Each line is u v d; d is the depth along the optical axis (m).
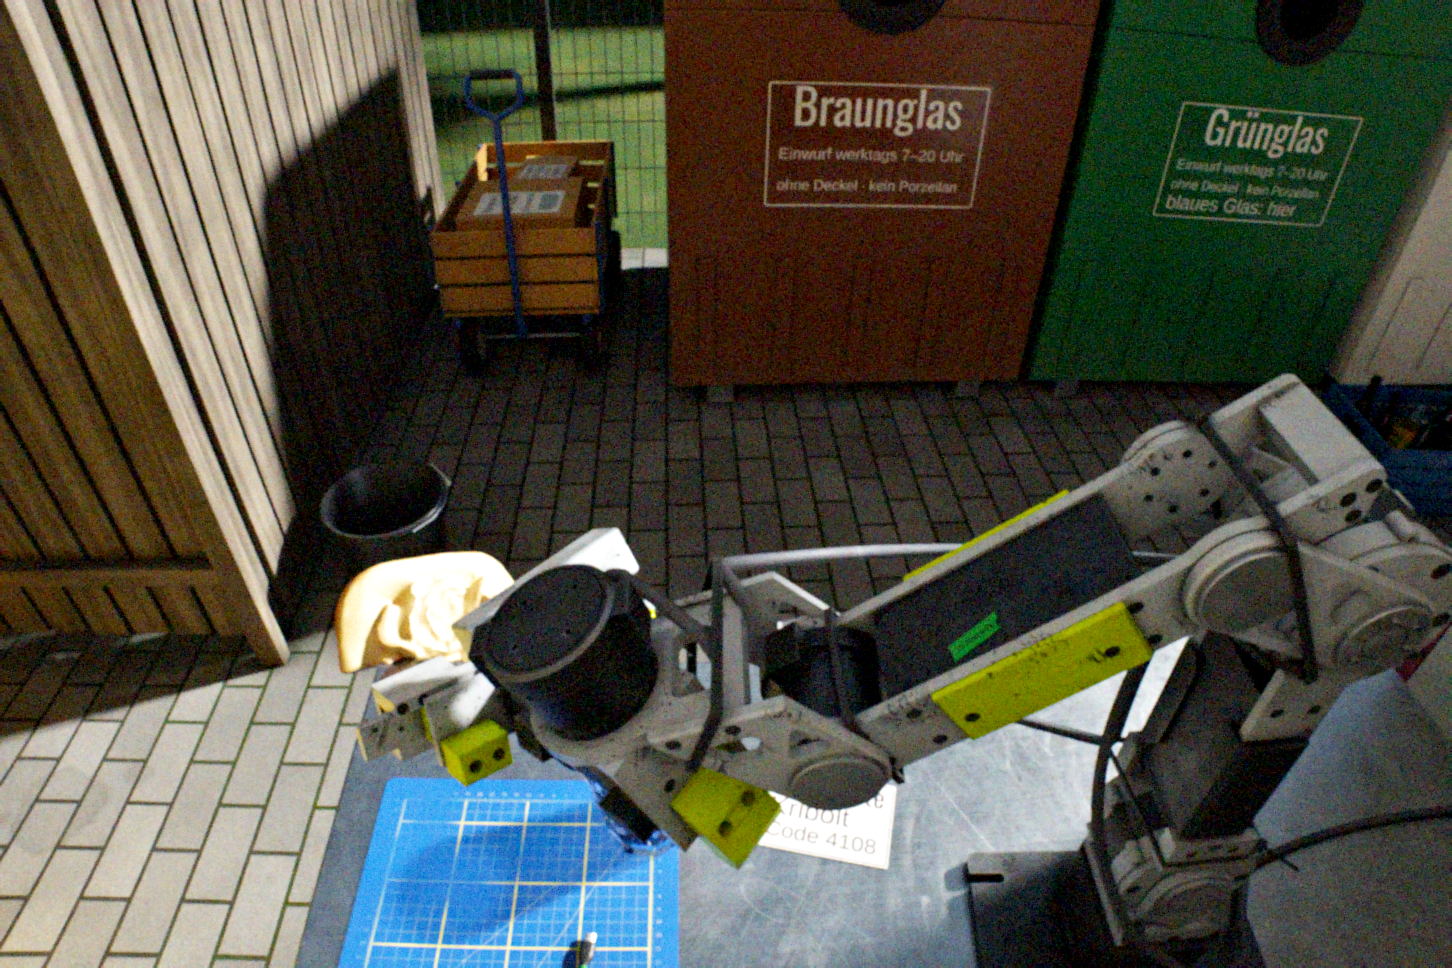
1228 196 2.345
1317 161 2.280
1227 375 2.736
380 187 2.567
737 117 2.152
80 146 1.165
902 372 2.669
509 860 0.627
